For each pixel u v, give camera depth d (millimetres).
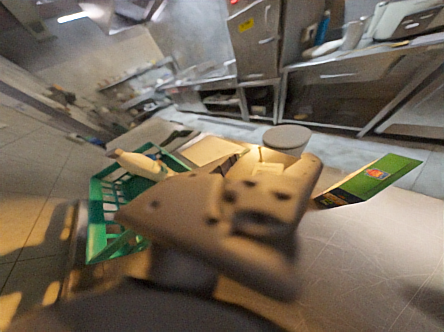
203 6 1536
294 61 1080
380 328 157
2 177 400
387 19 701
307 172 56
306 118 1422
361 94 1344
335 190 195
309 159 69
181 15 1799
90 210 308
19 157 513
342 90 1413
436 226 200
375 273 187
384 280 181
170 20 1974
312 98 1682
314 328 172
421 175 838
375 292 176
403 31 666
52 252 314
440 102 732
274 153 417
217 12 1501
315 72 949
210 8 1510
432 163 865
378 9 815
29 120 842
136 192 484
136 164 298
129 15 2183
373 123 1003
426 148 942
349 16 988
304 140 704
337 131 1324
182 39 2144
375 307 168
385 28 721
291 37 947
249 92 1936
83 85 3313
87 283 283
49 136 821
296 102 1732
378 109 1177
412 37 689
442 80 667
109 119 1977
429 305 158
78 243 343
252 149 466
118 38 3225
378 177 176
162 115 4080
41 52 2684
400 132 981
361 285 184
